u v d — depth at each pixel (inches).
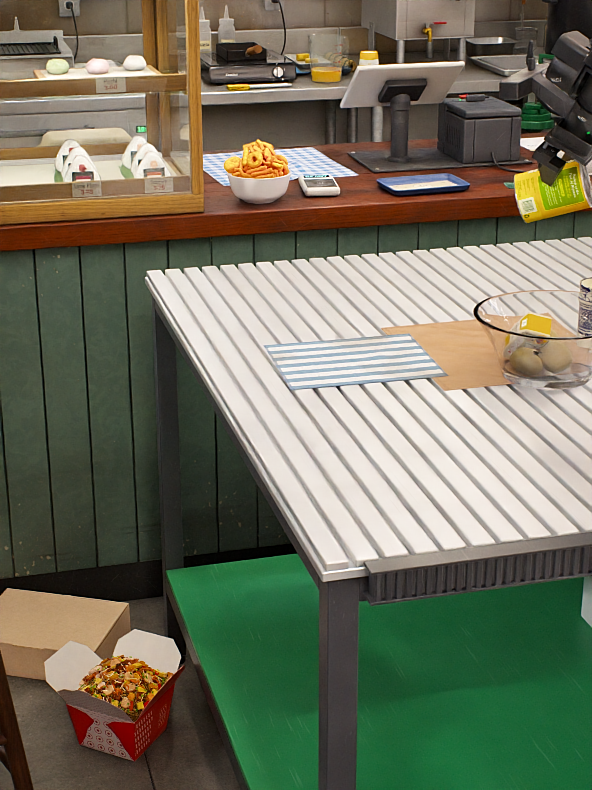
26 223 114.76
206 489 128.43
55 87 112.47
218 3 201.35
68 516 125.94
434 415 82.18
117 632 121.25
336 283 106.55
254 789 90.18
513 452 77.22
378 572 64.94
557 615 110.20
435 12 189.13
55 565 127.40
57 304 118.92
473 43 200.90
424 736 95.43
